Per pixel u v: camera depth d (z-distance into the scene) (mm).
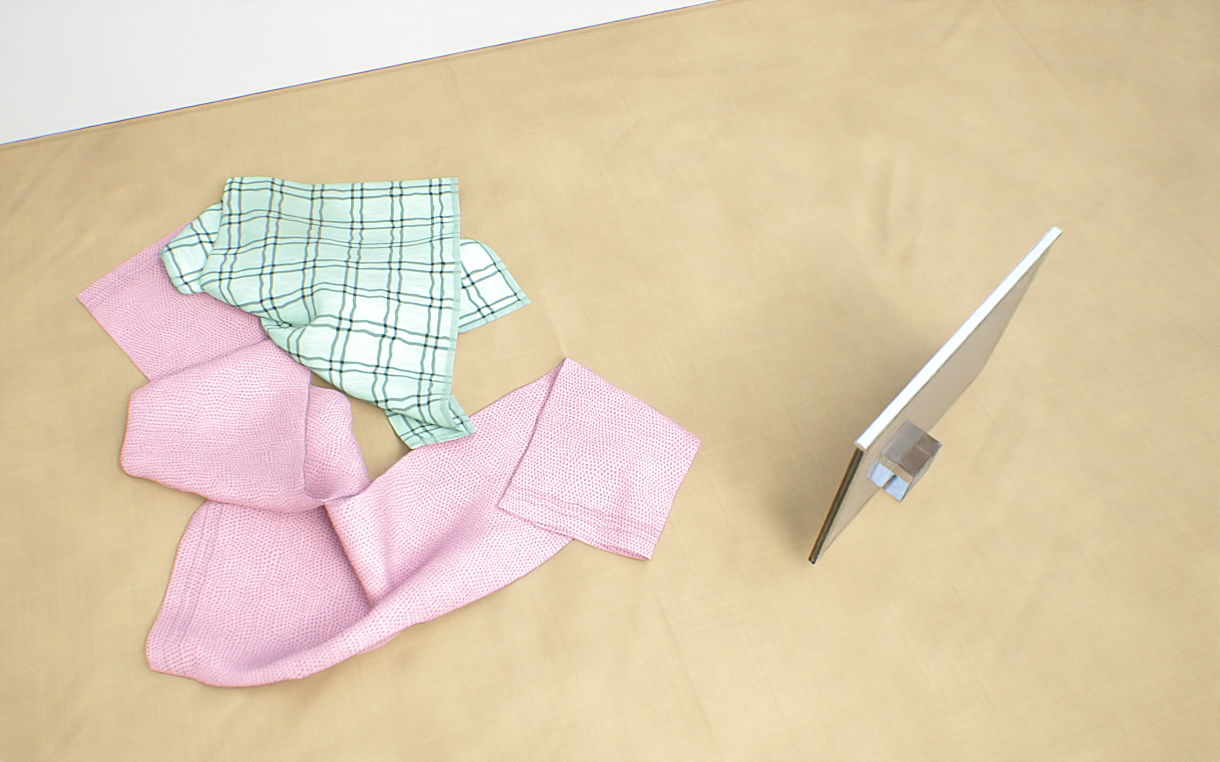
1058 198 726
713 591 561
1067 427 623
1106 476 605
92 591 553
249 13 715
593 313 662
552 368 638
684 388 632
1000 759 515
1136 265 694
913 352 651
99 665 532
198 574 557
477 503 581
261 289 639
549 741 515
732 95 777
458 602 537
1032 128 764
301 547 567
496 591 558
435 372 630
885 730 522
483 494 585
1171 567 574
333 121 753
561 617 551
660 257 689
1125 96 786
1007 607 559
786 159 742
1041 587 566
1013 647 547
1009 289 506
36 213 699
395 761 509
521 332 653
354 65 776
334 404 598
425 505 582
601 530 575
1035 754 517
